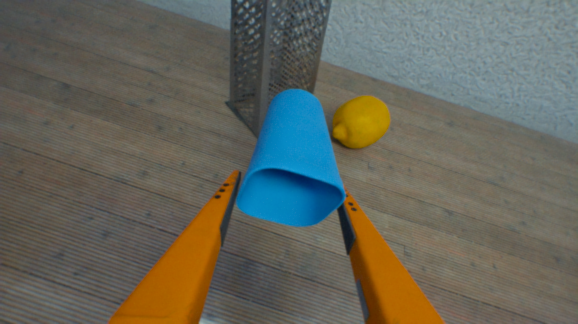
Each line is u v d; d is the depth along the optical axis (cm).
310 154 13.8
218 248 11.7
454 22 41.4
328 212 15.6
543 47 40.9
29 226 23.9
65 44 37.3
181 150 31.0
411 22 43.2
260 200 17.4
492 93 50.1
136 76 36.3
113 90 34.2
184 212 27.1
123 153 29.5
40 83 32.8
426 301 9.4
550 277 30.2
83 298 21.7
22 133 28.8
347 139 32.3
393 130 39.3
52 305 21.1
